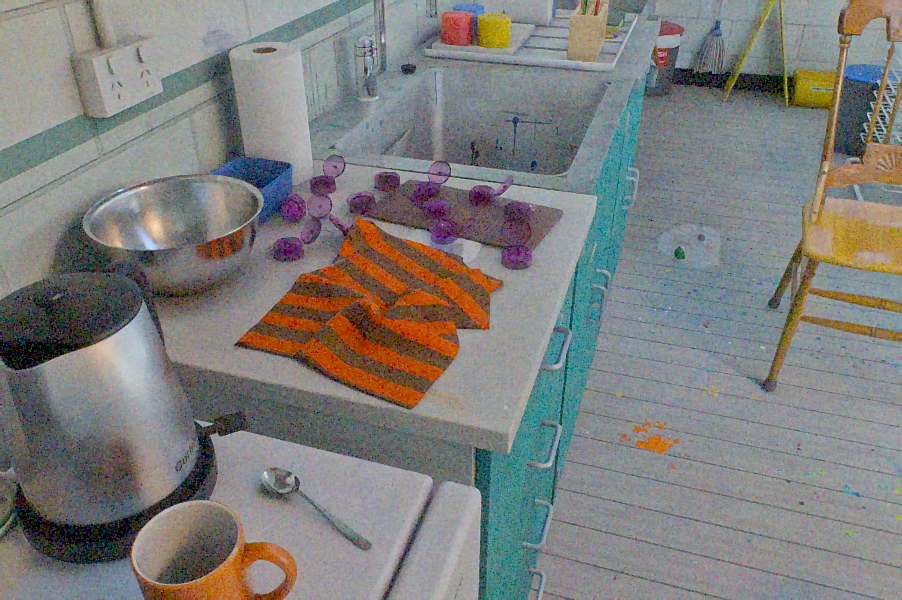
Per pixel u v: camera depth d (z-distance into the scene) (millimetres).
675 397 2110
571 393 1639
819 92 4217
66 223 953
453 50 1944
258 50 1195
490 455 792
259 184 1226
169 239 1039
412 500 699
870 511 1760
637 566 1630
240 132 1296
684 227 3001
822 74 4377
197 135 1182
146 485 635
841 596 1566
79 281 625
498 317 923
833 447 1940
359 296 928
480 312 926
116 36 982
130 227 1006
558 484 1711
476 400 790
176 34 1094
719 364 2239
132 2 999
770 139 3840
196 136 1179
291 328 899
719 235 2943
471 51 1931
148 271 884
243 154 1316
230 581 536
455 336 885
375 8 1532
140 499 636
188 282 909
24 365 655
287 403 825
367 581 624
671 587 1585
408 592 615
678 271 2706
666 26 4318
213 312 933
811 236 1972
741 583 1593
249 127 1202
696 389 2140
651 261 2768
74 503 614
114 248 872
